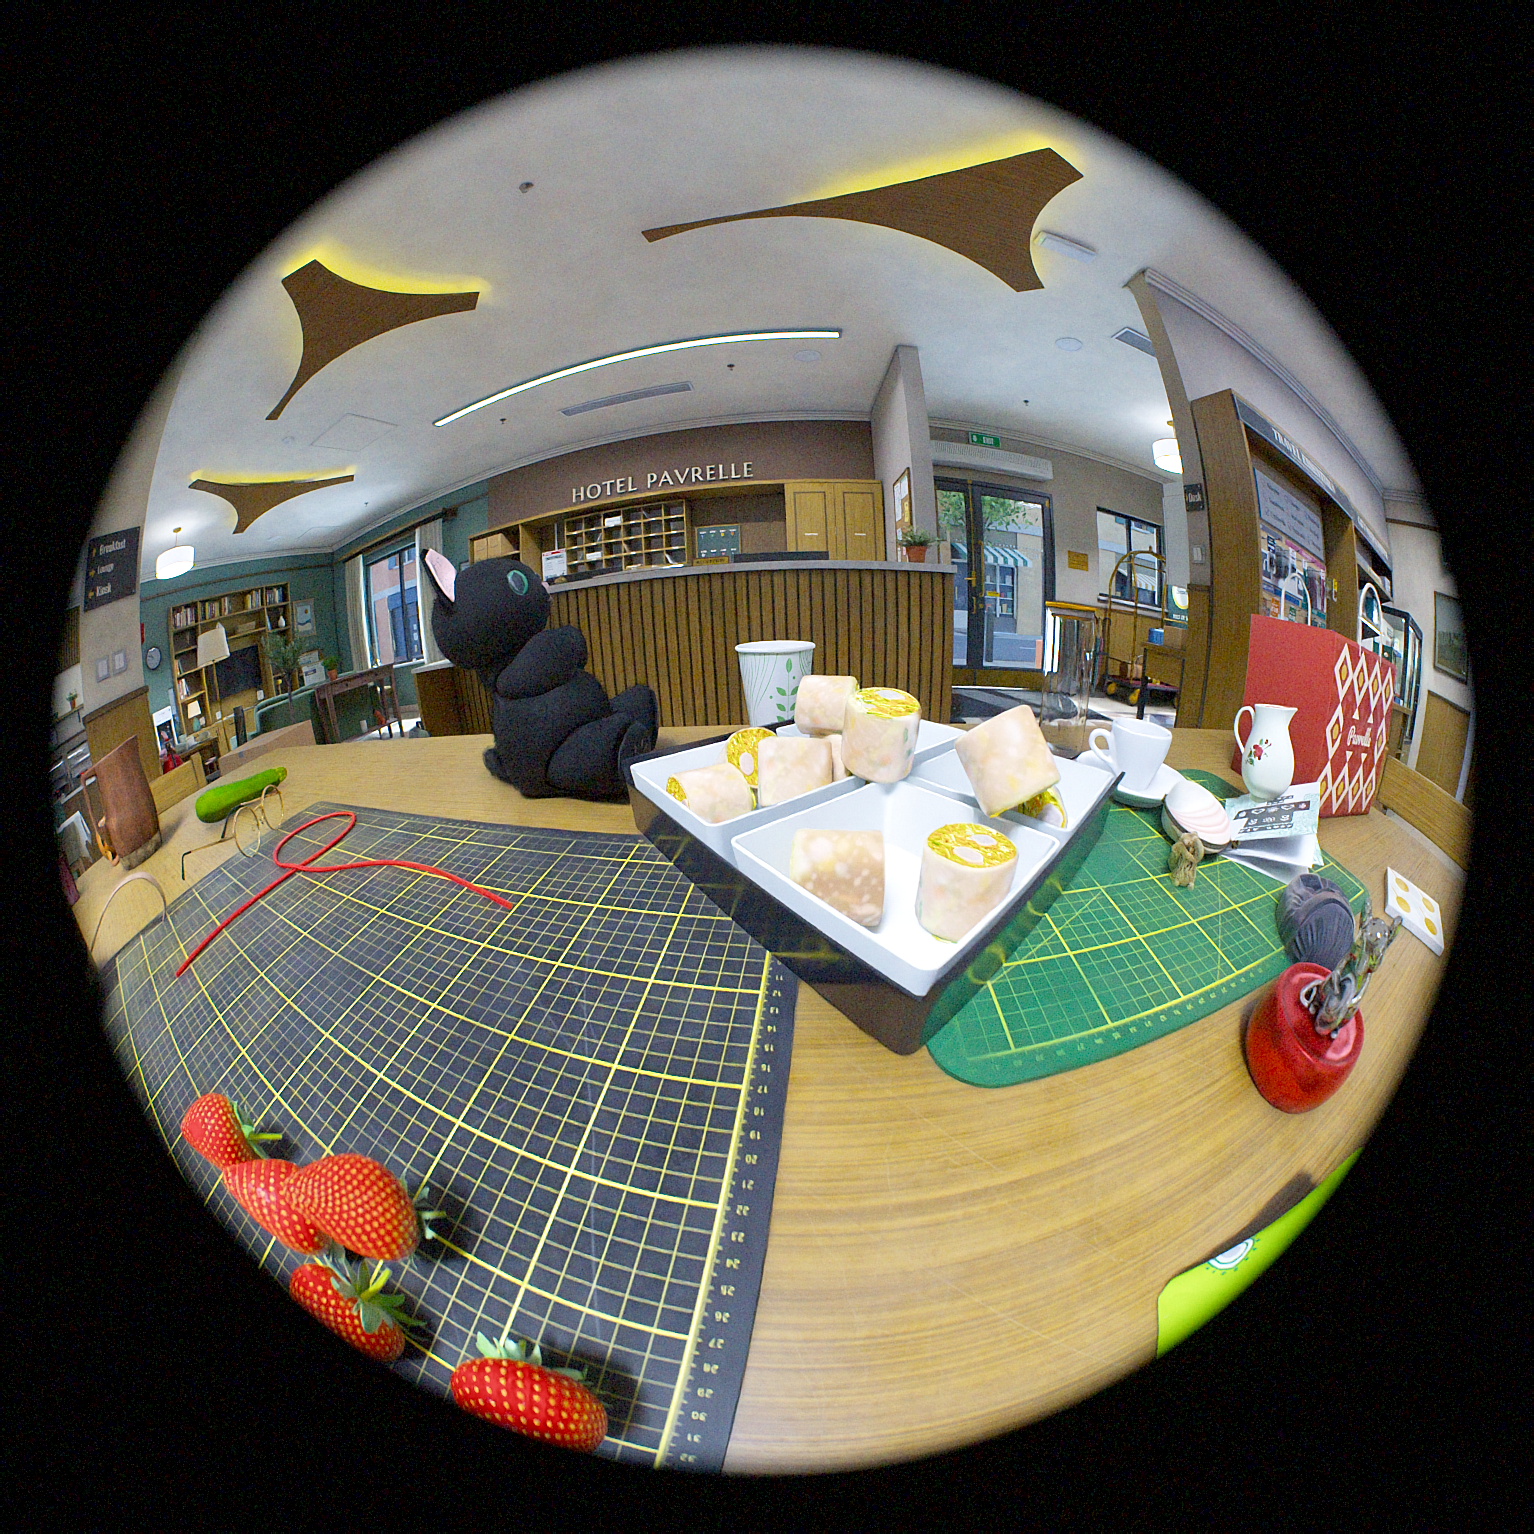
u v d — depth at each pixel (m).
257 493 1.599
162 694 1.586
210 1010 0.079
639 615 2.303
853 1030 0.161
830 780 0.287
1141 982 0.145
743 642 2.316
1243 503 0.833
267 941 0.153
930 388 2.897
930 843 0.205
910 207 0.756
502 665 0.349
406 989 0.160
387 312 0.815
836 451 3.868
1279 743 0.205
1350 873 0.124
